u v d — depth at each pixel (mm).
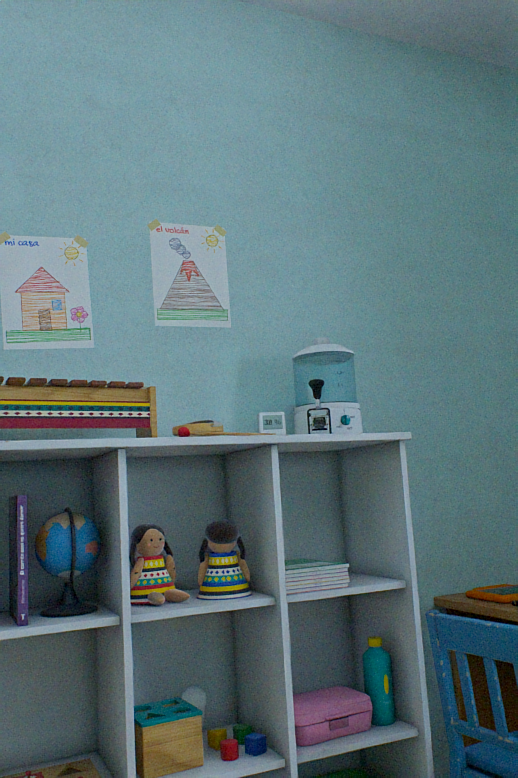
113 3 1887
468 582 2051
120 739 1354
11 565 1436
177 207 1868
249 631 1627
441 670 1507
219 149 1947
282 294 1954
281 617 1471
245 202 1953
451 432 2112
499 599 1808
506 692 1992
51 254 1712
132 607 1464
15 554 1364
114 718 1405
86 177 1780
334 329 2004
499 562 2108
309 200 2040
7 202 1691
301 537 1838
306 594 1523
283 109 2053
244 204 1951
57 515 1454
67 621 1335
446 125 2301
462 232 2255
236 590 1512
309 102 2095
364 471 1795
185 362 1808
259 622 1574
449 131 2302
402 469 1647
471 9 2147
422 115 2266
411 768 1606
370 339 2048
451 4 2119
